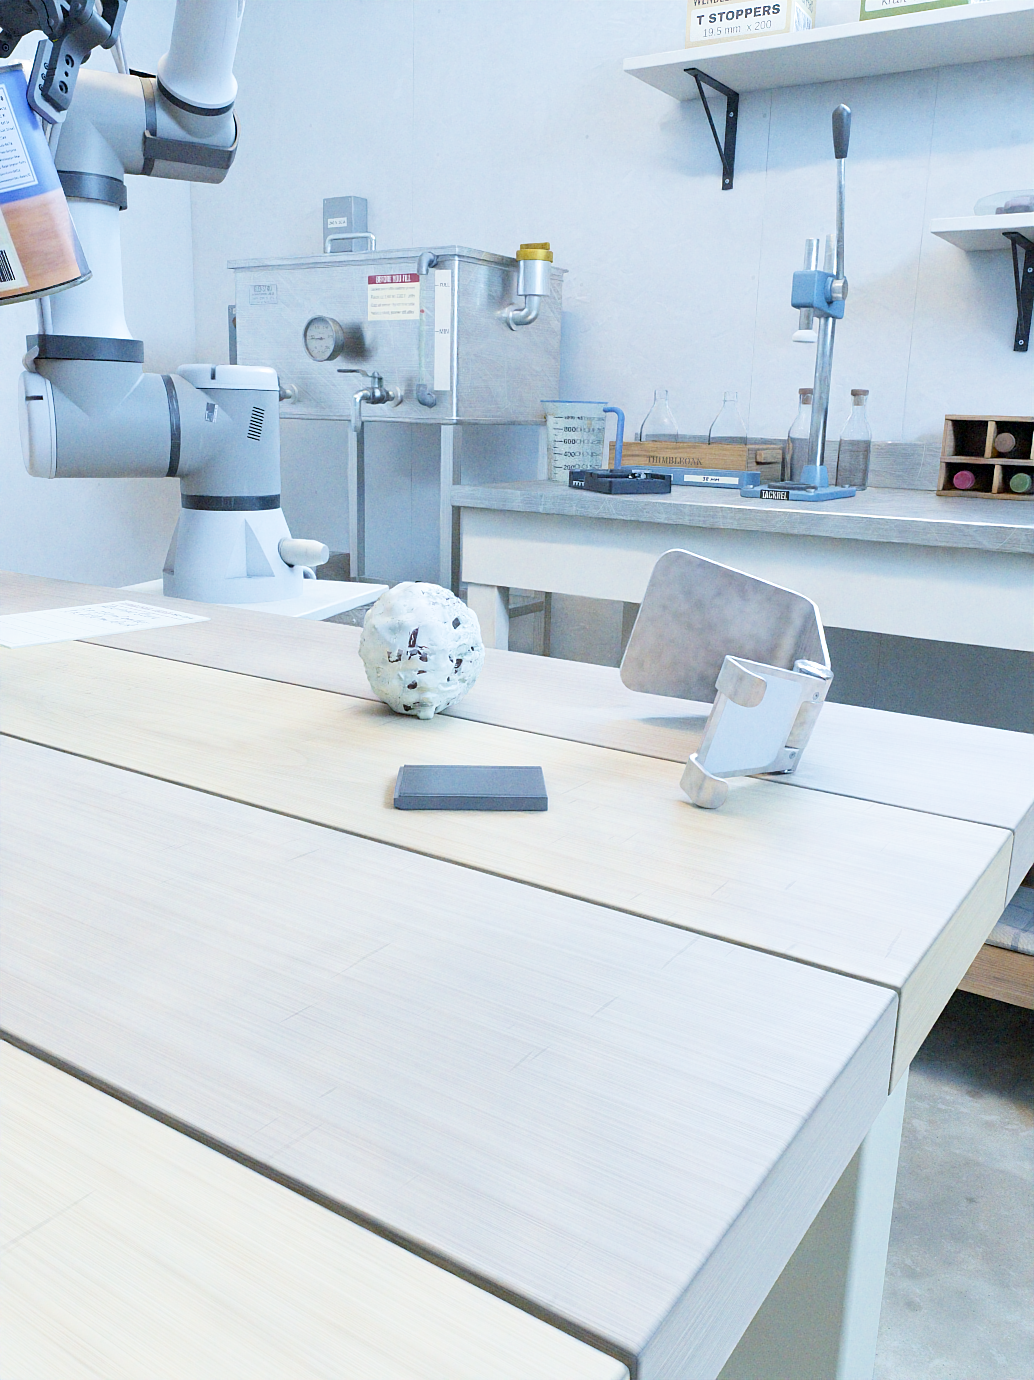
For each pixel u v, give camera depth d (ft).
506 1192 0.757
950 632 5.353
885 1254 2.025
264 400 3.367
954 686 7.540
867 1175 1.805
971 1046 6.454
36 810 1.434
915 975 1.082
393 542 9.910
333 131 9.470
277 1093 0.859
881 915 1.194
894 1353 4.318
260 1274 0.680
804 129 7.422
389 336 7.511
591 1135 0.819
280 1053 0.912
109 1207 0.733
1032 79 6.674
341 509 10.166
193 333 10.739
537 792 1.490
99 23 2.056
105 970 1.037
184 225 10.473
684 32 7.734
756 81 7.314
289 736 1.782
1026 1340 4.396
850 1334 1.879
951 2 6.256
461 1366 0.618
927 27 6.226
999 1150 5.539
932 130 7.012
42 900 1.178
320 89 9.465
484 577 6.753
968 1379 4.210
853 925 1.169
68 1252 0.693
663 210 8.041
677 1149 0.806
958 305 7.110
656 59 7.037
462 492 6.617
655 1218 0.736
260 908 1.173
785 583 5.749
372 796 1.518
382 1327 0.643
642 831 1.416
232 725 1.834
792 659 1.925
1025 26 6.170
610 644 8.910
